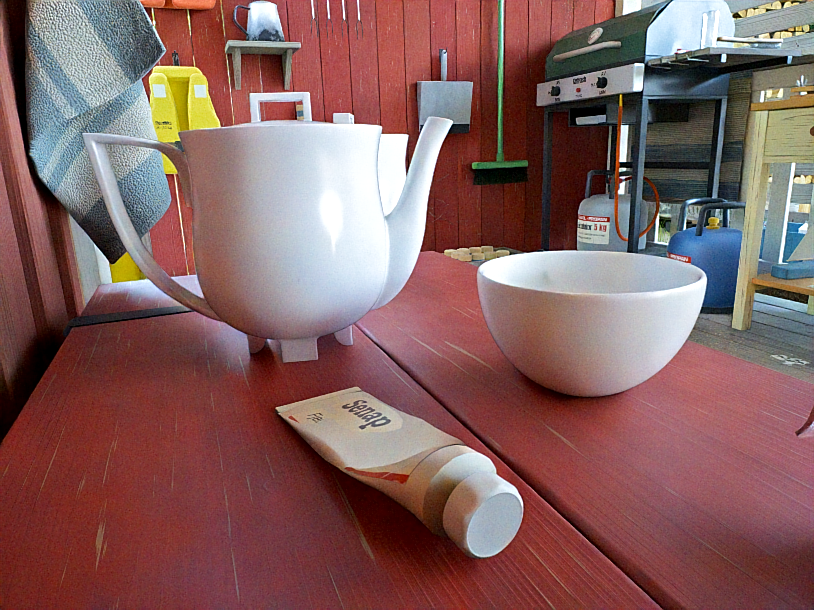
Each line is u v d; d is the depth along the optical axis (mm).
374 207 369
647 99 2107
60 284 658
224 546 202
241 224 332
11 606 178
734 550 191
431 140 385
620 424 279
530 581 180
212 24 2161
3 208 486
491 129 2670
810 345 1748
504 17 2569
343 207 344
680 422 279
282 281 337
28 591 184
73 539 209
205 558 196
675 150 2557
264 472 249
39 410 320
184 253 2310
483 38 2556
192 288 611
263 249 332
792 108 1700
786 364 1608
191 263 2328
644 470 239
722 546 193
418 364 368
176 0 2039
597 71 2239
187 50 2150
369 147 357
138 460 262
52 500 234
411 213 393
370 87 2426
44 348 540
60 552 202
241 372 366
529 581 180
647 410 293
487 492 180
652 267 346
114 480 247
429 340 414
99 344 433
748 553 189
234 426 292
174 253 2296
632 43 2112
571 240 2975
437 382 338
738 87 2239
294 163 326
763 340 1807
